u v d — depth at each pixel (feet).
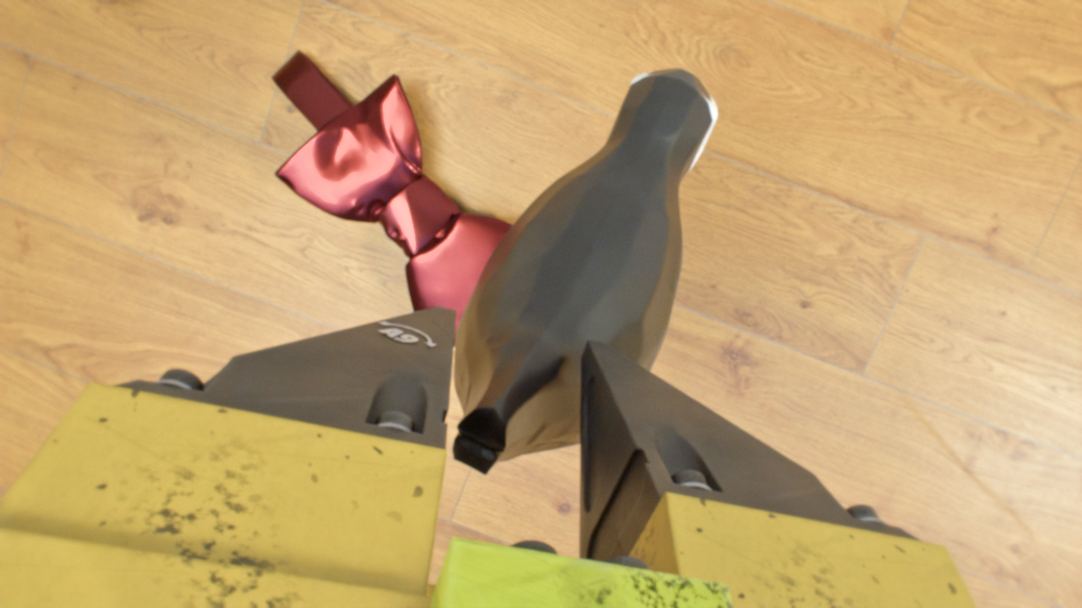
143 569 0.226
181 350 1.286
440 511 1.305
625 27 1.183
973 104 1.176
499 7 1.187
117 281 1.275
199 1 1.206
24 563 0.217
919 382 1.239
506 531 1.305
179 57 1.219
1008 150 1.183
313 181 1.152
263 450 0.276
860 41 1.171
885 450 1.257
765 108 1.190
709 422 0.426
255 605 0.226
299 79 1.174
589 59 1.192
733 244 1.221
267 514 0.256
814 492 0.369
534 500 1.295
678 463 0.381
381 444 0.294
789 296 1.229
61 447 0.254
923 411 1.245
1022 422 1.240
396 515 0.270
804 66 1.179
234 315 1.274
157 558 0.229
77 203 1.260
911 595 0.308
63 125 1.243
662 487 0.330
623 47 1.187
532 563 0.227
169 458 0.262
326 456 0.282
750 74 1.184
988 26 1.159
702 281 1.232
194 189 1.248
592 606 0.221
